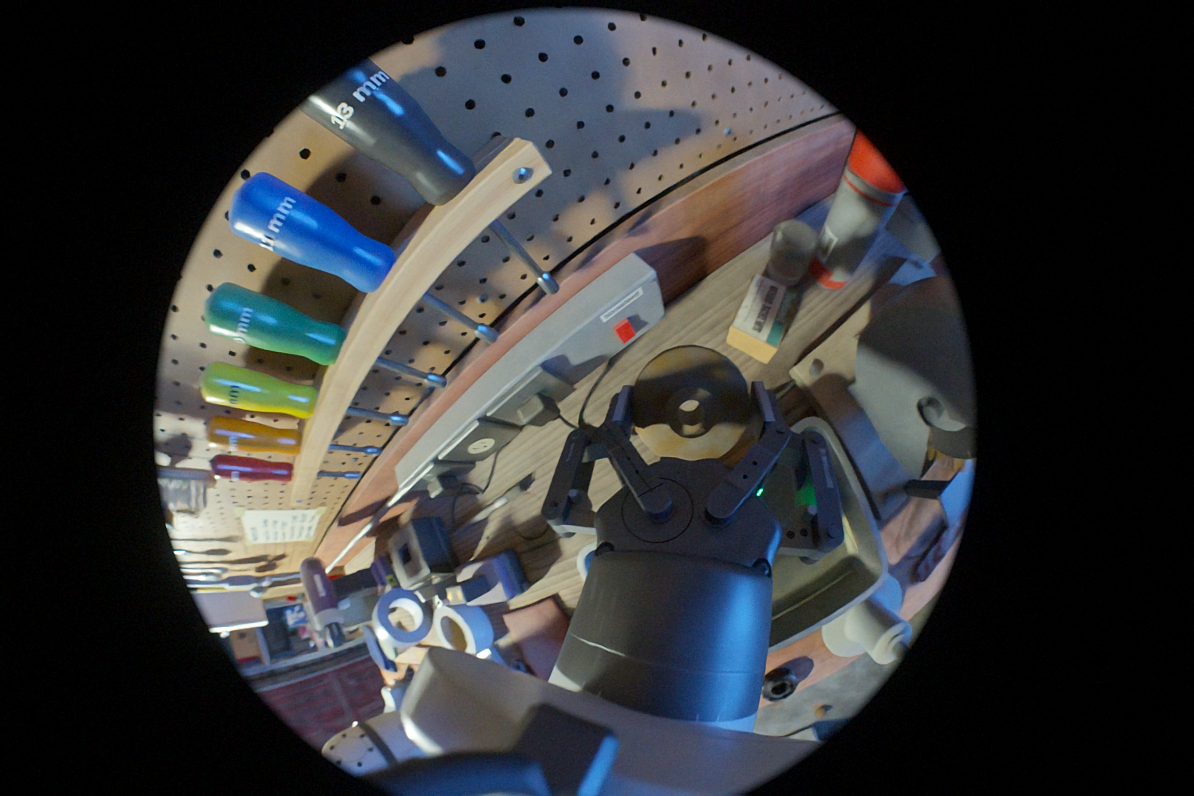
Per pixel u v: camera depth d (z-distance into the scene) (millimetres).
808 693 530
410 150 60
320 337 108
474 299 195
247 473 132
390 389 225
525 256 146
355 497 371
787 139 129
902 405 109
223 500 162
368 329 112
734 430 143
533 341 258
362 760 89
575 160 125
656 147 128
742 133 120
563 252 194
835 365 202
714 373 139
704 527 90
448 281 169
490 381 276
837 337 202
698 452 157
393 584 457
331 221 68
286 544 350
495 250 166
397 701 417
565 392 316
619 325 256
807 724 447
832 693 457
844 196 111
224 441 95
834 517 66
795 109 87
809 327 235
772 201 210
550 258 194
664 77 76
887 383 119
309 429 143
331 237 71
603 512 112
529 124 94
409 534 392
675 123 110
